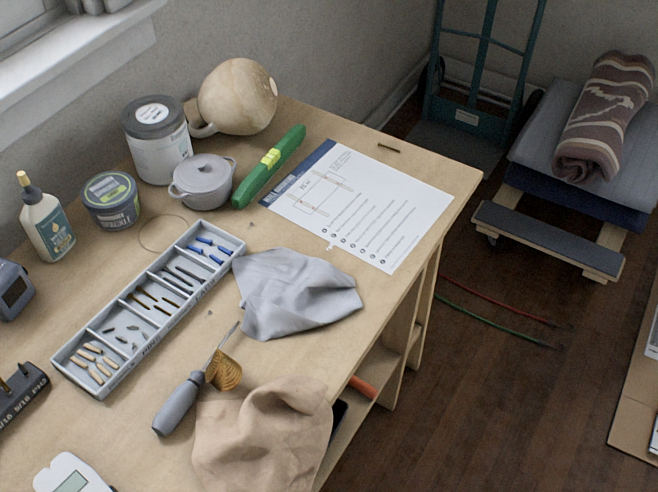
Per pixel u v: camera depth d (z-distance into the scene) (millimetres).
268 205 1092
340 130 1225
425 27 2450
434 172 1146
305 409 811
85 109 1114
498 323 1832
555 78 2102
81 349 901
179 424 830
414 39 2399
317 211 1083
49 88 1009
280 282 982
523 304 1875
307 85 1805
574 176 1700
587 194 1848
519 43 2357
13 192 1049
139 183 1131
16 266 912
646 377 1704
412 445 1593
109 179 1047
